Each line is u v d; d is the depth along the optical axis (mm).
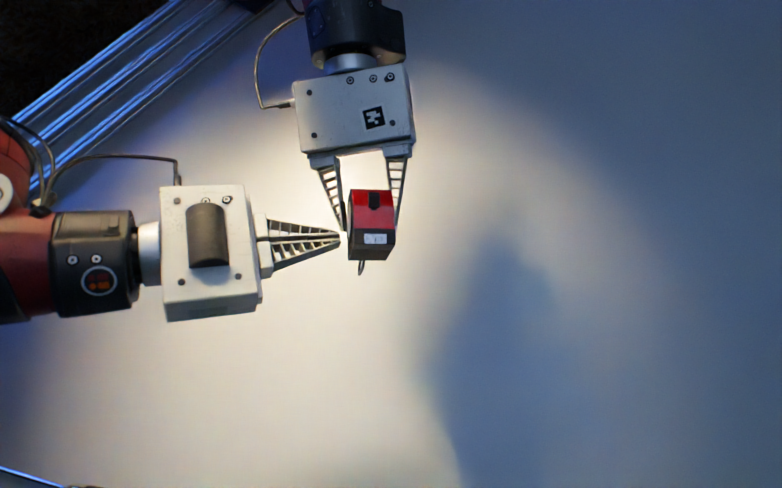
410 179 774
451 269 699
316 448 614
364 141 531
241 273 453
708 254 666
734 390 589
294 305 702
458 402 619
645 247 681
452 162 779
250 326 695
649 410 590
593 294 660
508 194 742
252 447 623
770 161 717
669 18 861
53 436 658
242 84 907
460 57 876
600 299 656
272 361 669
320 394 642
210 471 616
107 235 403
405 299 687
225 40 954
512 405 610
